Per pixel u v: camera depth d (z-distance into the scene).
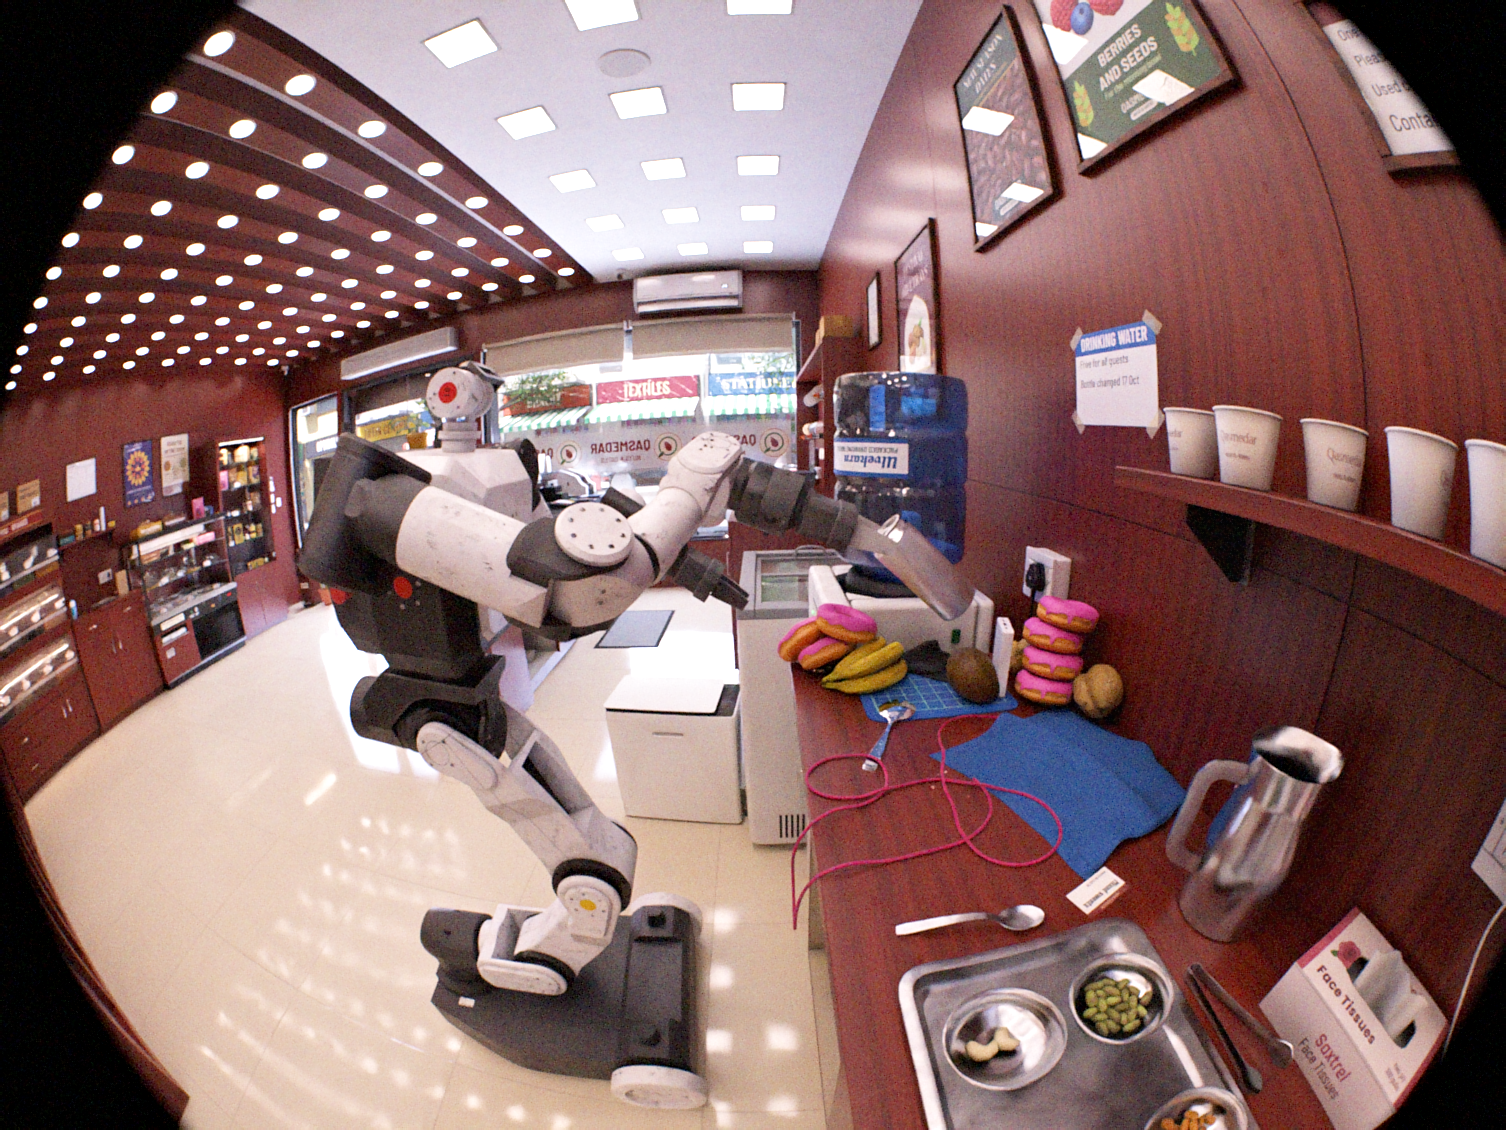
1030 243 0.780
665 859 1.605
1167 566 0.563
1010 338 0.947
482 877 1.409
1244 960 0.245
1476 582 0.079
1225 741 0.439
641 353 4.210
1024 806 0.529
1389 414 0.192
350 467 0.392
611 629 3.753
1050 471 0.863
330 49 0.409
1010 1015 0.274
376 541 0.411
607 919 0.766
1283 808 0.250
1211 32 0.150
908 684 0.845
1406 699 0.190
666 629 3.760
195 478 2.677
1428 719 0.159
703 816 1.785
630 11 0.841
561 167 1.891
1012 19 0.497
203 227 0.848
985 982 0.317
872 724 0.733
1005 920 0.376
